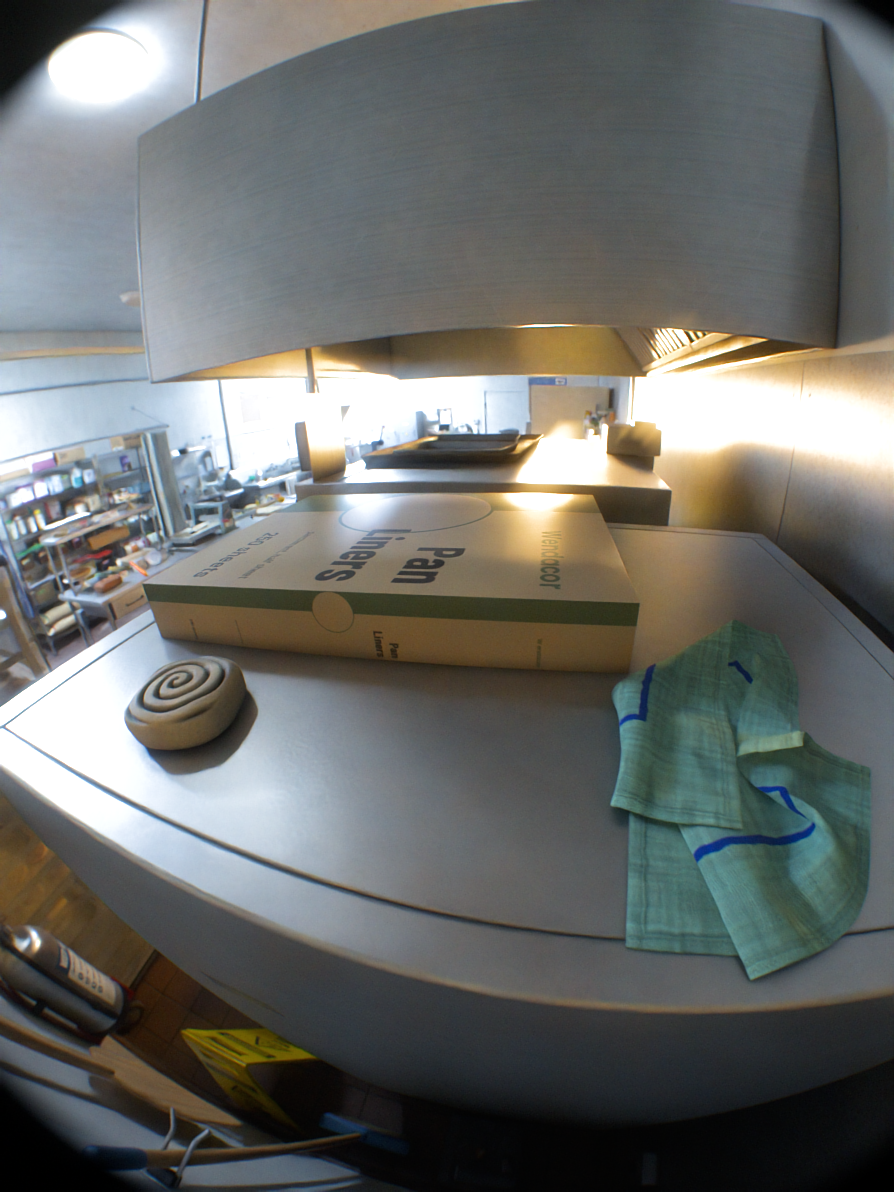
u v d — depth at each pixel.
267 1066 0.954
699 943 0.134
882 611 0.402
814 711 0.256
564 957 0.137
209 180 0.512
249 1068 0.934
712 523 1.089
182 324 0.640
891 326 0.348
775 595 0.425
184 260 0.584
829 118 0.322
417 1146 0.775
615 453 1.247
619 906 0.156
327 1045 0.391
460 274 0.542
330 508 0.561
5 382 2.737
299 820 0.198
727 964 0.125
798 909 0.138
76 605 3.603
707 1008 0.111
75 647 3.505
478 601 0.302
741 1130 0.343
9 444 2.931
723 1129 0.382
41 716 0.247
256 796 0.210
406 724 0.268
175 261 0.586
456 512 0.515
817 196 0.384
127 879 0.190
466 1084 0.336
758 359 0.722
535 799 0.213
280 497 4.900
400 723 0.269
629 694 0.264
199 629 0.353
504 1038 0.163
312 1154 0.655
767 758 0.216
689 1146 0.441
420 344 1.750
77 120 0.790
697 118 0.375
